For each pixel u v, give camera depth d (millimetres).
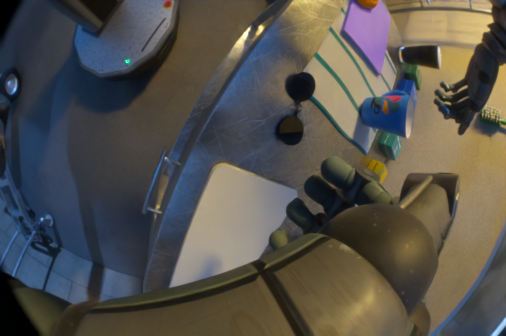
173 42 674
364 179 79
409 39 544
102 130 667
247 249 293
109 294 615
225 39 871
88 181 668
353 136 355
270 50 208
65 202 558
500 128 168
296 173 303
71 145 549
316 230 102
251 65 204
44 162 406
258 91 221
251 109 225
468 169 260
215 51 873
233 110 214
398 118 254
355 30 254
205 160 217
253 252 305
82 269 570
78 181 619
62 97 430
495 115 179
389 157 461
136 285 919
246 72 205
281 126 249
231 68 744
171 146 932
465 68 293
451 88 202
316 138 300
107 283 690
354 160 389
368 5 234
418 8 367
